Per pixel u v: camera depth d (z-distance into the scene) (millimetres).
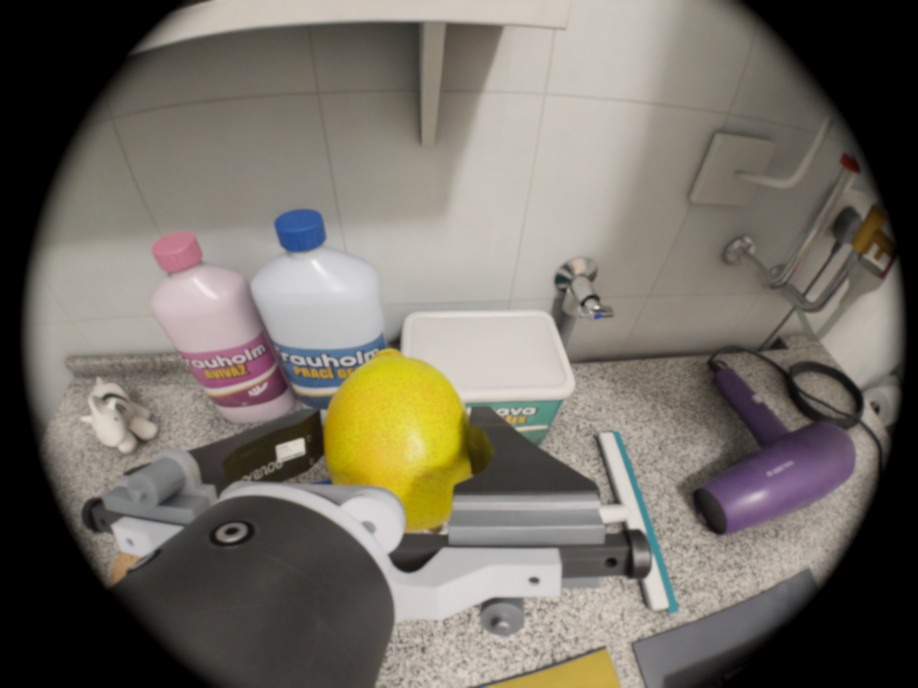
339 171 362
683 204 426
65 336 460
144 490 100
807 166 304
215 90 294
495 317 440
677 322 576
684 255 482
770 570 357
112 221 360
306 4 156
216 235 392
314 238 302
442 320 433
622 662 304
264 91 301
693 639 312
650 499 419
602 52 307
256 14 155
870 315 629
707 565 365
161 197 353
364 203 389
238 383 409
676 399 524
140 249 390
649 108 345
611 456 442
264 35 270
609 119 351
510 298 505
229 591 54
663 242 464
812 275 533
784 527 391
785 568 356
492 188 392
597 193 408
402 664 301
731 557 370
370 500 85
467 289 486
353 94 314
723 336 616
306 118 323
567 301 483
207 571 57
